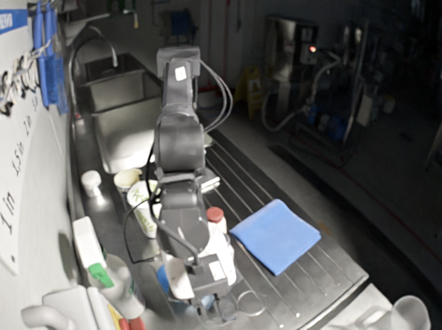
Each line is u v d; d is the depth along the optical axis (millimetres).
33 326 140
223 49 2869
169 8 2256
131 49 2335
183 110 319
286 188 2084
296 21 2508
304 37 2461
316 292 520
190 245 246
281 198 760
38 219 306
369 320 463
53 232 363
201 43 2686
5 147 220
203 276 267
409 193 2043
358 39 3068
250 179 830
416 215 1811
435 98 3485
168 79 383
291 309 488
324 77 3823
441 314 1022
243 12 2673
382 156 2525
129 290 398
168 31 2178
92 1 1796
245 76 2882
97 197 732
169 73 394
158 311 480
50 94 526
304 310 486
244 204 743
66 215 513
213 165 876
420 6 4653
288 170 2269
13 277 161
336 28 3527
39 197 344
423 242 1567
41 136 454
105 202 719
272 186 801
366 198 1996
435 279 1271
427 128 3317
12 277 159
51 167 494
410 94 4755
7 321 112
